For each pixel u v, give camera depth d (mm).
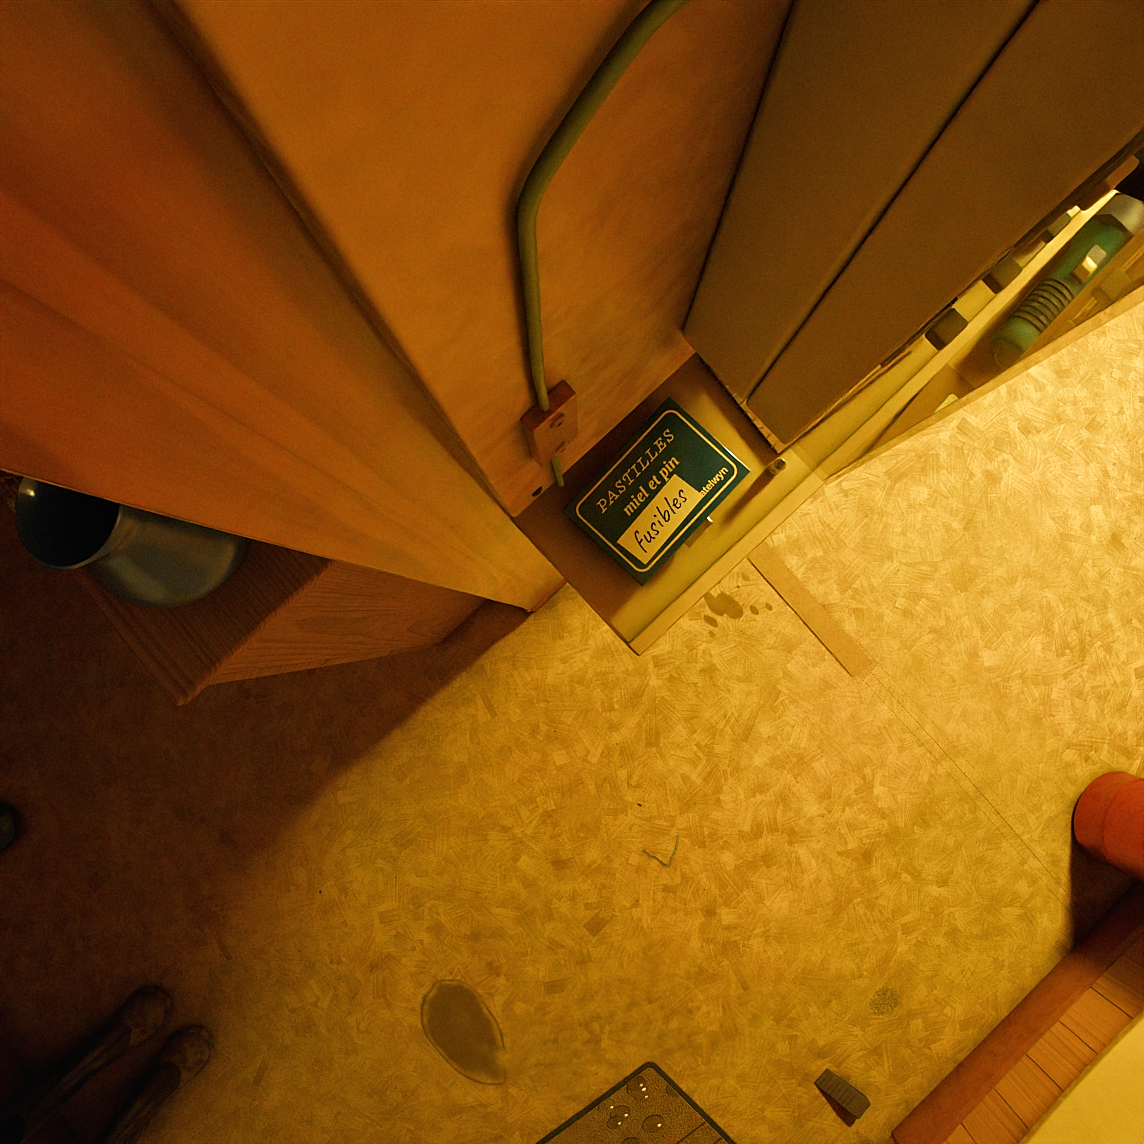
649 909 1524
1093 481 1599
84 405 128
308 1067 1491
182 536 470
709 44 157
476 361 209
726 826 1538
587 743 1550
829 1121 1485
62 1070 1400
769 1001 1509
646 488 504
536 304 195
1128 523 1592
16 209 89
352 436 227
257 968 1509
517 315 205
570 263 203
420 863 1529
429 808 1538
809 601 1573
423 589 970
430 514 362
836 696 1560
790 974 1513
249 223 125
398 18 91
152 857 1526
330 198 113
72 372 119
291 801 1538
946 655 1568
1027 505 1594
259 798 1538
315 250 145
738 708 1557
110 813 1533
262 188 120
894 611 1575
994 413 1610
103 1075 1488
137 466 156
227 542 503
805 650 1567
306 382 183
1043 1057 1378
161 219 109
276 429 190
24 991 1501
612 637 1568
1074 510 1594
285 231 134
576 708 1556
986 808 1541
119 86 87
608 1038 1501
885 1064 1496
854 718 1556
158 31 85
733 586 1577
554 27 116
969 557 1584
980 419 1609
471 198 142
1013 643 1570
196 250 120
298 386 181
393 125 109
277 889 1523
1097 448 1605
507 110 127
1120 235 1648
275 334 157
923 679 1563
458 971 1512
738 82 185
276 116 91
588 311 246
